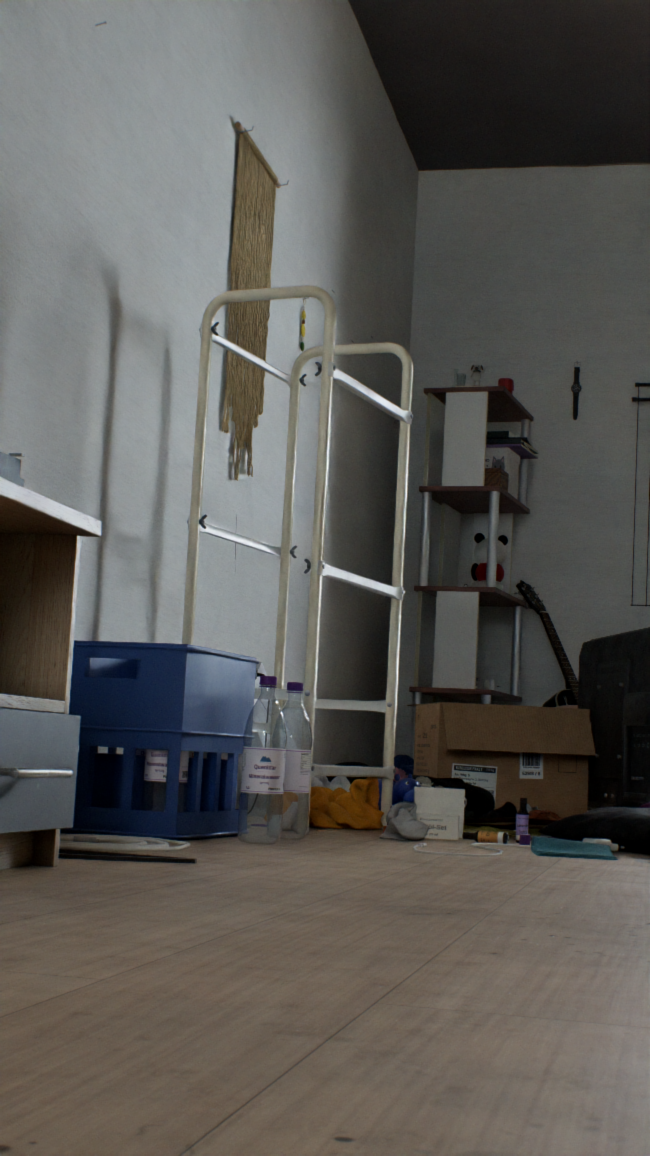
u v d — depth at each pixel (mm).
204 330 3479
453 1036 960
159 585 3641
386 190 6240
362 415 5903
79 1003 1007
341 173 5422
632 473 6621
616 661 4489
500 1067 870
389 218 6320
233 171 4136
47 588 2125
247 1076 810
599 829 3218
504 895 2010
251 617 4440
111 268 3278
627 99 6133
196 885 1912
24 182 2837
